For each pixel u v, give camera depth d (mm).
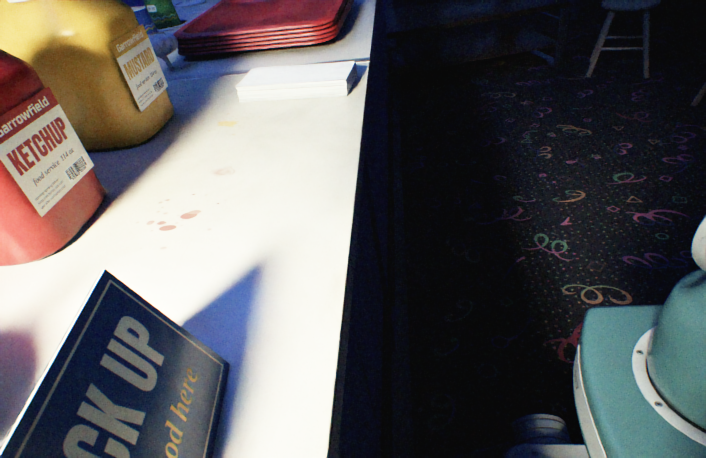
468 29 4349
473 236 1937
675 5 4194
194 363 304
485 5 3258
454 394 1367
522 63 3479
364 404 741
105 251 467
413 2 5083
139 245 468
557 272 1716
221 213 499
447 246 1905
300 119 677
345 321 373
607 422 429
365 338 819
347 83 722
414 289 1731
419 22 3098
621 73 3115
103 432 227
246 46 961
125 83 623
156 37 898
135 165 617
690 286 417
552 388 1346
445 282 1741
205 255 443
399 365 1470
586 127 2575
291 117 686
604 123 2588
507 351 1465
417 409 1342
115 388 244
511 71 3376
